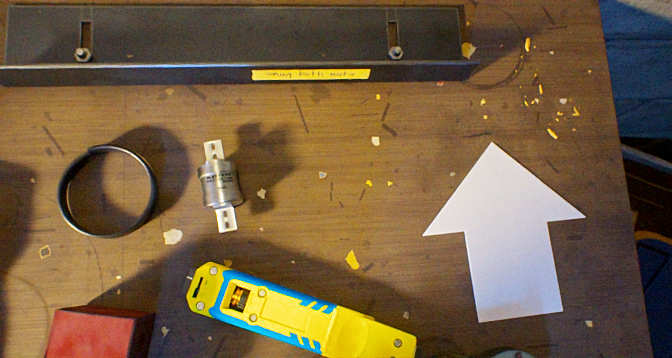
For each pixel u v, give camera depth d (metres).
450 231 0.423
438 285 0.415
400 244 0.418
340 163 0.424
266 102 0.426
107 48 0.415
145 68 0.384
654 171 1.051
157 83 0.413
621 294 0.432
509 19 0.465
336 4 0.448
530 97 0.454
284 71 0.403
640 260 0.902
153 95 0.416
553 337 0.419
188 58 0.421
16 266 0.382
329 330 0.380
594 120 0.457
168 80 0.408
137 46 0.418
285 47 0.432
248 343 0.391
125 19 0.421
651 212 1.248
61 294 0.382
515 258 0.425
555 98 0.456
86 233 0.377
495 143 0.442
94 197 0.397
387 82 0.441
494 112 0.447
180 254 0.397
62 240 0.389
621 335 0.425
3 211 0.387
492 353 0.397
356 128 0.431
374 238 0.416
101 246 0.391
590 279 0.431
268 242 0.406
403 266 0.415
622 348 0.424
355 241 0.414
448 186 0.431
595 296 0.429
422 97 0.442
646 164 1.033
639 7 0.512
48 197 0.393
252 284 0.379
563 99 0.457
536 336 0.417
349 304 0.405
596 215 0.441
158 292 0.390
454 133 0.440
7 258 0.382
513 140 0.445
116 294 0.386
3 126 0.398
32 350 0.373
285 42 0.433
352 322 0.385
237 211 0.407
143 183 0.403
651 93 0.777
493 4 0.466
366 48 0.440
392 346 0.386
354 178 0.423
